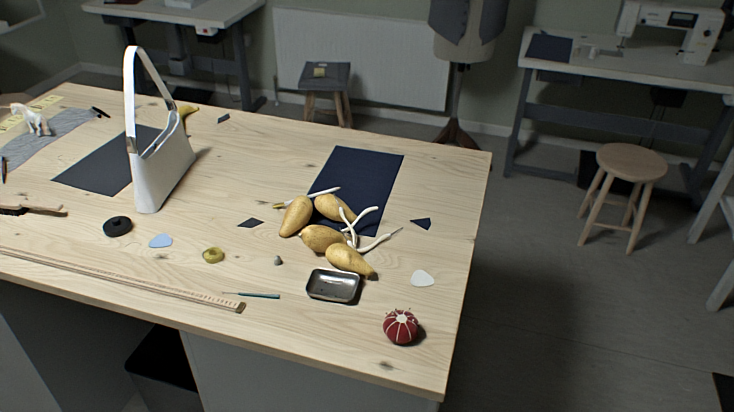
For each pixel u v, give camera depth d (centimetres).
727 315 226.1
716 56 269.4
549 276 243.6
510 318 222.7
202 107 180.4
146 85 378.0
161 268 116.8
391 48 326.1
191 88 364.9
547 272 245.7
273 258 120.2
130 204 135.4
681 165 315.7
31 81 380.5
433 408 96.6
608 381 198.4
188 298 108.7
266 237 126.0
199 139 162.8
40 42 381.3
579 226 273.9
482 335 215.2
